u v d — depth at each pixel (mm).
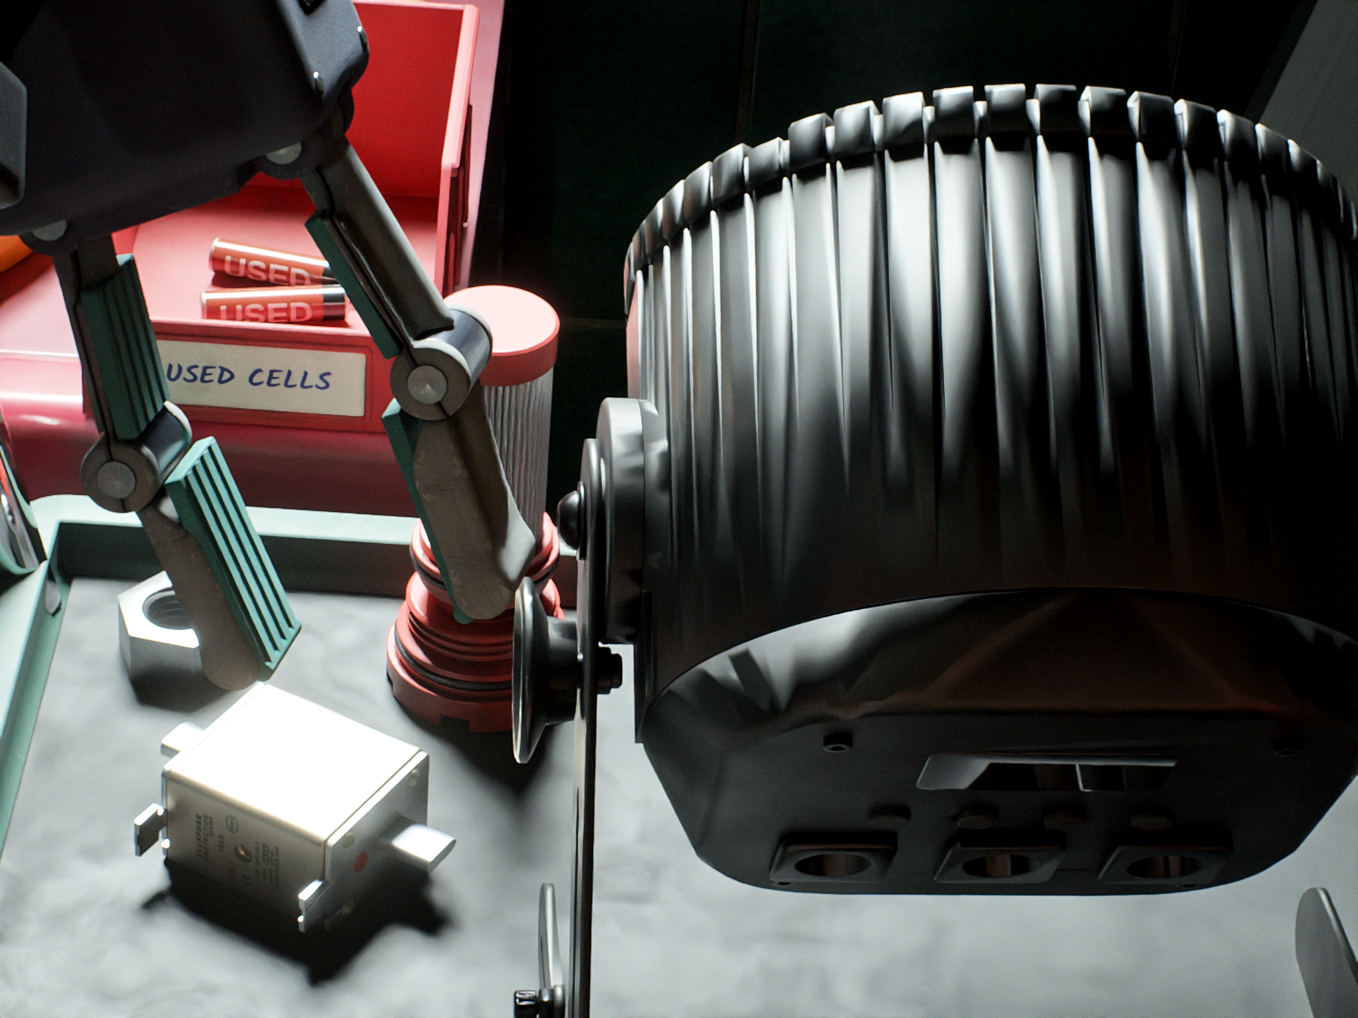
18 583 992
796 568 746
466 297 939
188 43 657
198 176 670
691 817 805
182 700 981
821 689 736
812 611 740
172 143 664
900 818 790
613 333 1868
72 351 1081
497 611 704
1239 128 781
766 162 782
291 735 926
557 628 807
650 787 965
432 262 1129
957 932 928
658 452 789
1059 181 762
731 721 752
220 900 918
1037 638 730
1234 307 764
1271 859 829
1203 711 739
